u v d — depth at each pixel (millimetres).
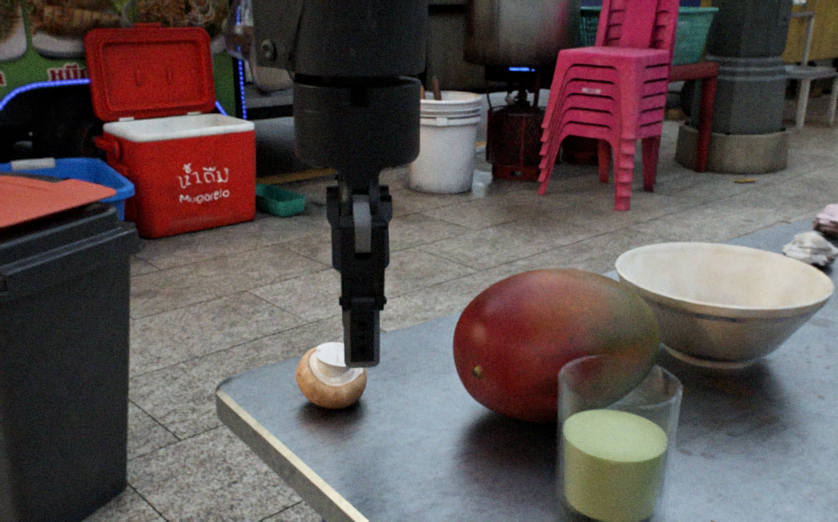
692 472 524
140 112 2901
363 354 516
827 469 531
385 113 479
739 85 3664
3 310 1116
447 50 3750
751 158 3710
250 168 2894
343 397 583
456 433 563
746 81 3658
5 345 1133
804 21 5478
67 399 1254
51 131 2837
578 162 3925
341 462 529
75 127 2928
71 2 2756
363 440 554
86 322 1252
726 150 3705
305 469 525
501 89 3958
